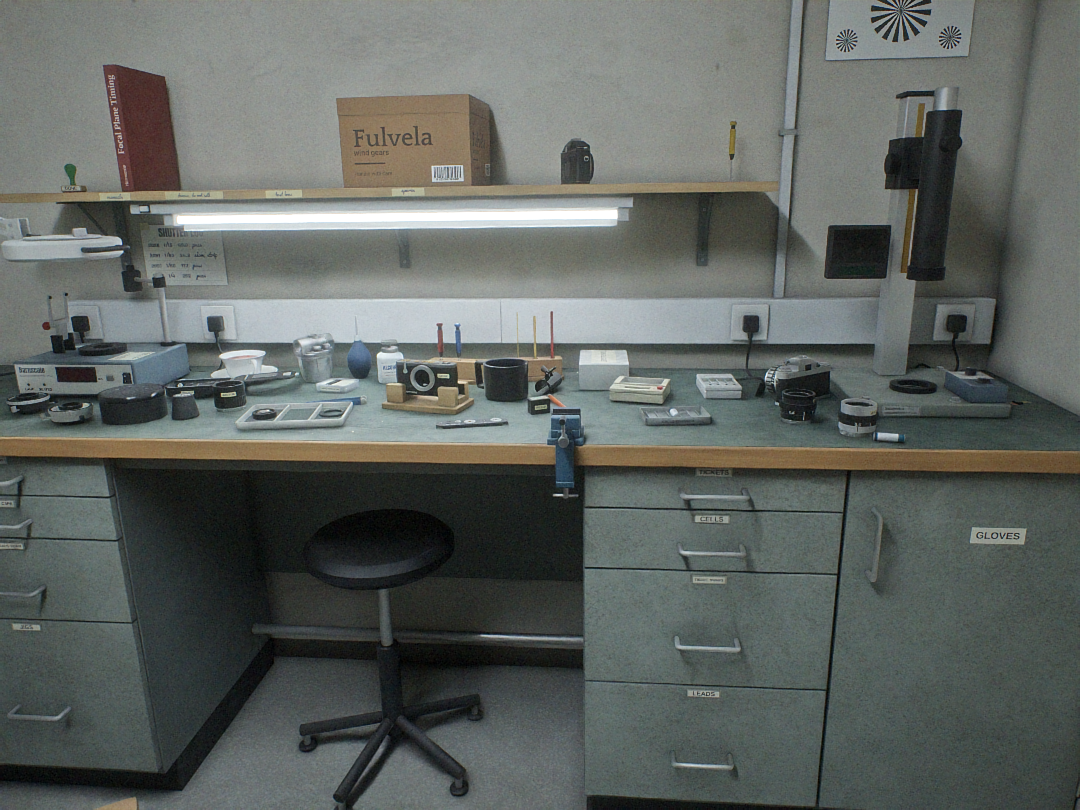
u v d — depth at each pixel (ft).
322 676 7.102
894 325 5.507
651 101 5.819
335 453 4.599
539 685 6.925
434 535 5.648
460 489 6.583
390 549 5.438
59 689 5.328
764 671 4.813
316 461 4.810
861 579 4.594
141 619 5.222
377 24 5.845
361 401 5.387
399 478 6.606
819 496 4.481
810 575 4.617
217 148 6.196
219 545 6.250
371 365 6.566
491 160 6.035
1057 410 5.005
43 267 6.592
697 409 5.045
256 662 6.950
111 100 5.474
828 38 5.590
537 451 4.483
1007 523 4.425
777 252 5.969
